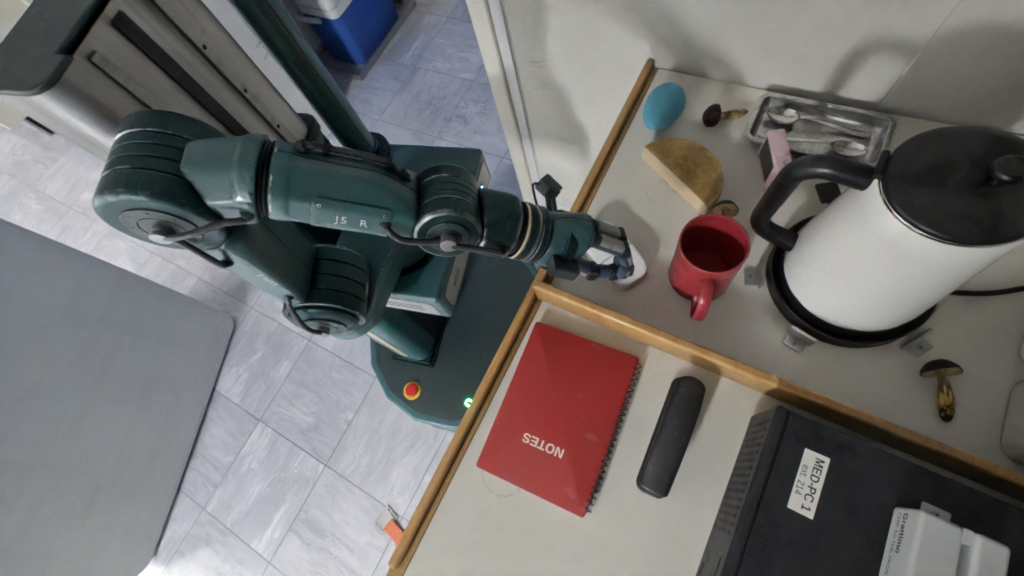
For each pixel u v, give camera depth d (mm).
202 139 356
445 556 567
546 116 1039
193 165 344
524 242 440
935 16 543
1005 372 519
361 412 1446
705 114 696
